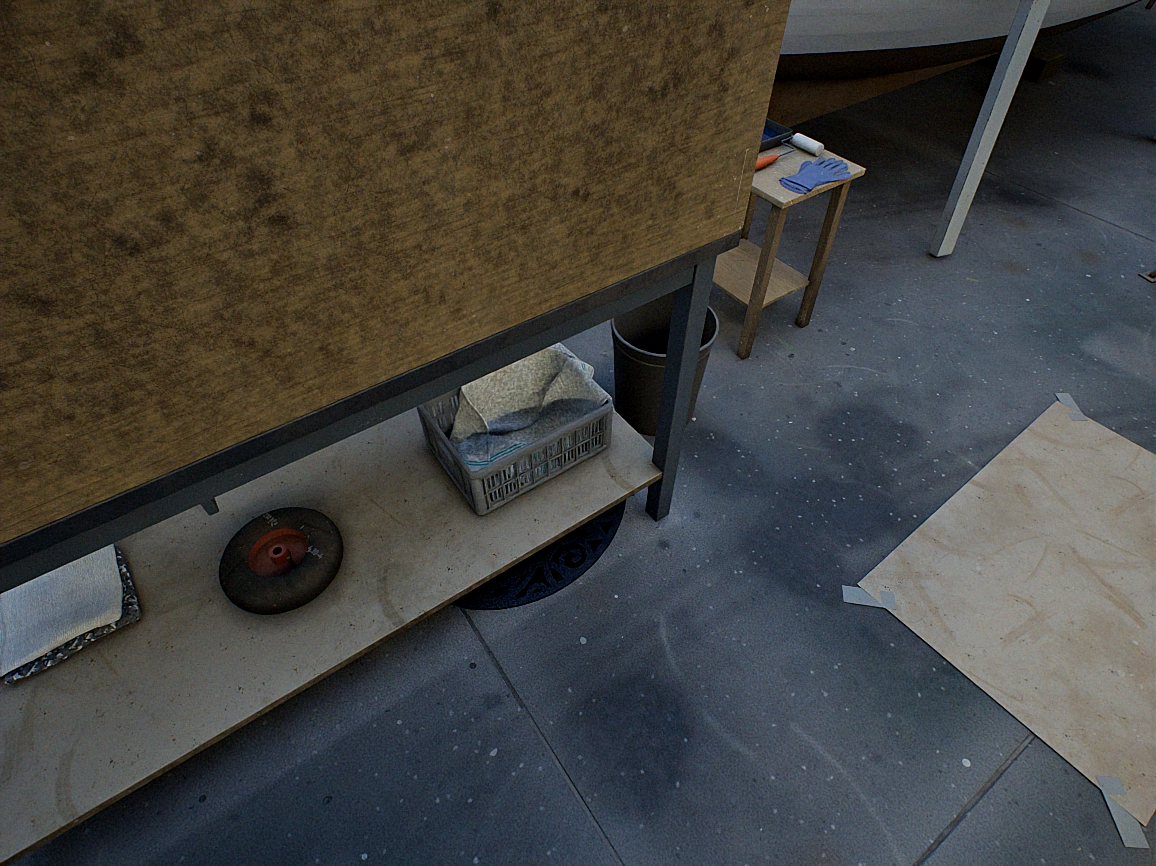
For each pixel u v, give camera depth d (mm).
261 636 1318
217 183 588
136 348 638
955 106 3702
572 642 1542
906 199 2978
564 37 697
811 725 1414
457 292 830
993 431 2002
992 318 2382
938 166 3201
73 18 466
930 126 3519
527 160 767
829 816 1296
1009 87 2195
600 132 804
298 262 680
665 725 1414
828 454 1939
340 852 1255
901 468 1902
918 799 1317
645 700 1451
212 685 1251
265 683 1253
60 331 589
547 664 1506
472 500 1489
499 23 647
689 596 1623
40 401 617
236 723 1204
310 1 543
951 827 1288
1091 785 1334
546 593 1621
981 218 2864
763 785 1334
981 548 1713
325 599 1374
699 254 1082
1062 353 2250
